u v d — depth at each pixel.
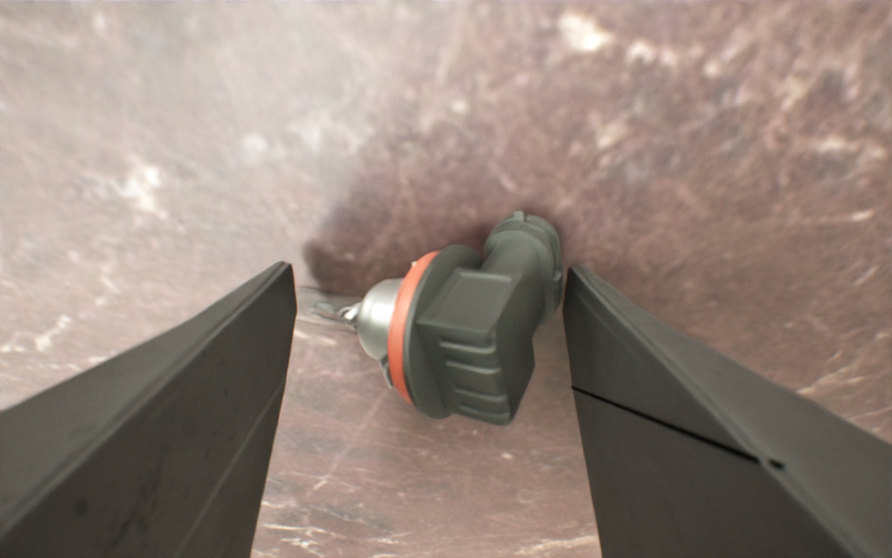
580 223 0.090
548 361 0.113
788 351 0.111
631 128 0.079
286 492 0.150
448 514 0.158
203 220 0.091
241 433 0.068
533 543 0.170
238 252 0.095
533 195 0.087
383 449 0.136
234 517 0.067
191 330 0.060
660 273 0.097
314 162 0.083
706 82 0.075
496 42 0.072
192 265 0.097
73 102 0.077
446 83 0.075
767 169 0.084
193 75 0.075
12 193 0.088
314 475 0.144
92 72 0.075
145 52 0.073
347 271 0.098
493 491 0.149
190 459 0.055
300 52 0.073
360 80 0.075
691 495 0.051
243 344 0.068
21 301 0.103
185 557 0.055
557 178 0.085
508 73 0.074
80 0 0.069
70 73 0.075
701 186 0.086
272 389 0.079
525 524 0.161
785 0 0.068
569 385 0.118
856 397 0.120
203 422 0.058
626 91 0.076
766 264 0.096
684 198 0.087
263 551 0.175
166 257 0.096
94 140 0.081
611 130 0.080
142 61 0.074
